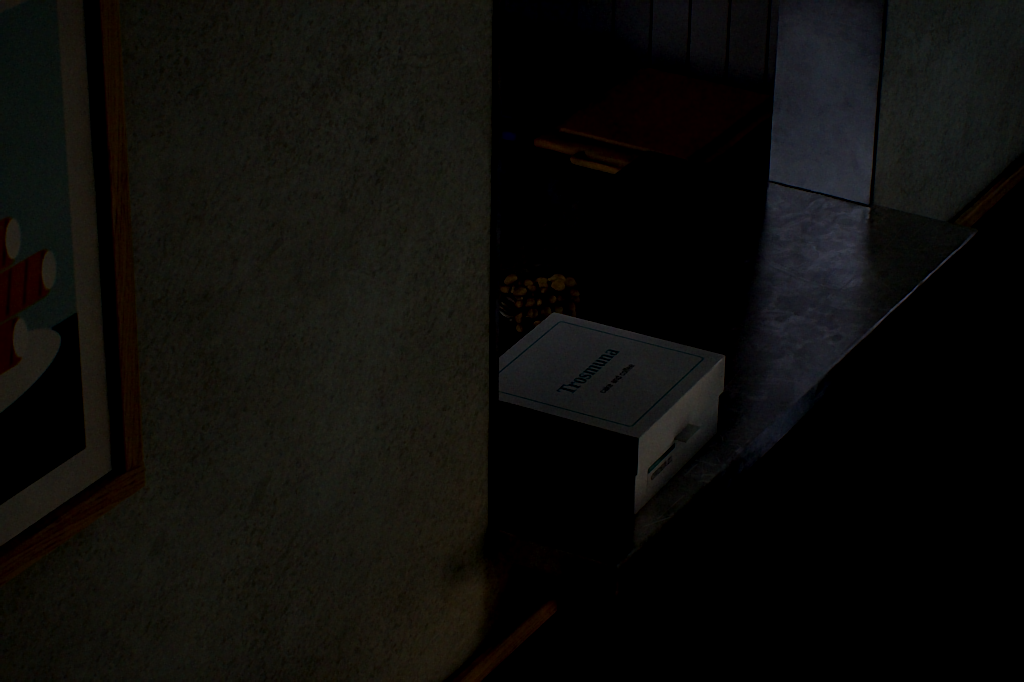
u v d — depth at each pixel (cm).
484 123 293.9
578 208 393.0
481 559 317.8
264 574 277.5
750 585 388.2
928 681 460.9
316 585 286.9
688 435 324.8
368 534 293.7
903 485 433.9
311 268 271.2
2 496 235.5
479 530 315.7
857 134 391.5
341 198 272.8
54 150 230.1
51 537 240.6
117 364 243.3
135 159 242.1
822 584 413.2
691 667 376.8
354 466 287.7
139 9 237.4
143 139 242.4
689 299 368.4
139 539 256.9
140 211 244.6
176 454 258.7
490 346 307.2
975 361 449.7
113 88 232.7
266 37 254.9
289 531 279.7
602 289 370.7
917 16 394.3
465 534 312.9
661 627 364.5
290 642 285.2
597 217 390.5
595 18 523.3
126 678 260.7
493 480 314.6
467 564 315.1
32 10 223.3
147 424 253.5
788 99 394.9
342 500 287.3
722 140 488.3
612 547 313.9
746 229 387.6
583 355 332.0
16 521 238.0
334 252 274.1
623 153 482.9
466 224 295.8
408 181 283.2
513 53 519.7
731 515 376.0
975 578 478.7
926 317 424.3
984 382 456.3
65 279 235.7
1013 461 480.6
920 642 460.9
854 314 365.2
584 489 321.8
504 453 325.3
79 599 250.9
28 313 232.4
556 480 323.2
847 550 419.0
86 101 232.2
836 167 395.2
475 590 318.4
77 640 252.2
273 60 256.8
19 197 227.7
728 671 388.9
